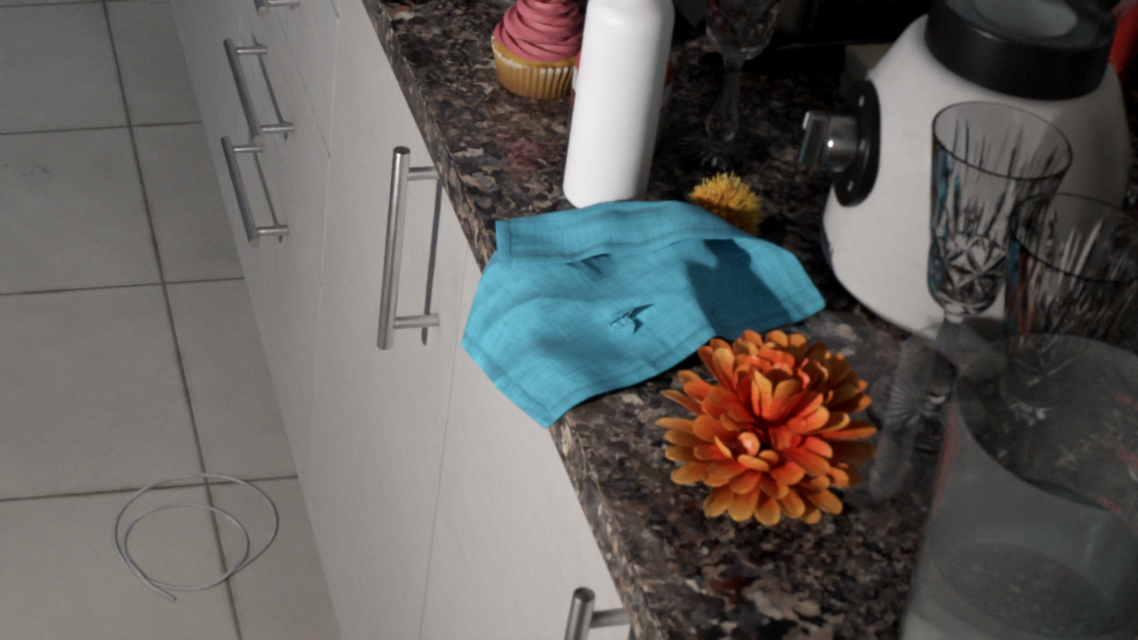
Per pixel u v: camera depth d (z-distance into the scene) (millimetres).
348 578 1846
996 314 1035
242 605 2144
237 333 2546
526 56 1260
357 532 1790
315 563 2201
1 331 2538
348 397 1794
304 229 1962
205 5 2573
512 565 1278
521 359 1063
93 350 2510
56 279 2634
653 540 936
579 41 1264
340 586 1889
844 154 1066
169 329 2550
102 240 2711
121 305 2590
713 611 896
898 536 938
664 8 1096
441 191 1407
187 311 2583
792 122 1262
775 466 945
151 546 2217
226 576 2171
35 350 2507
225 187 2498
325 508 1944
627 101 1117
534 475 1217
